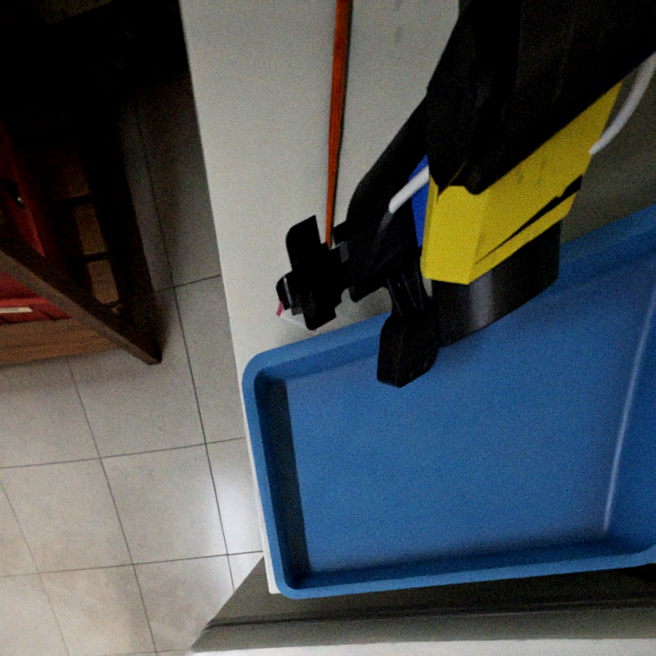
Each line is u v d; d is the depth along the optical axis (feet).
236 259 1.392
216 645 1.737
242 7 1.251
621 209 1.240
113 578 4.881
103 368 4.086
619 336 1.300
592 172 1.228
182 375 3.969
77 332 3.539
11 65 3.308
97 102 3.530
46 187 3.248
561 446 1.398
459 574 1.410
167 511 4.463
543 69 0.559
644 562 1.317
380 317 1.211
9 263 2.352
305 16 1.235
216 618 2.080
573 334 1.309
